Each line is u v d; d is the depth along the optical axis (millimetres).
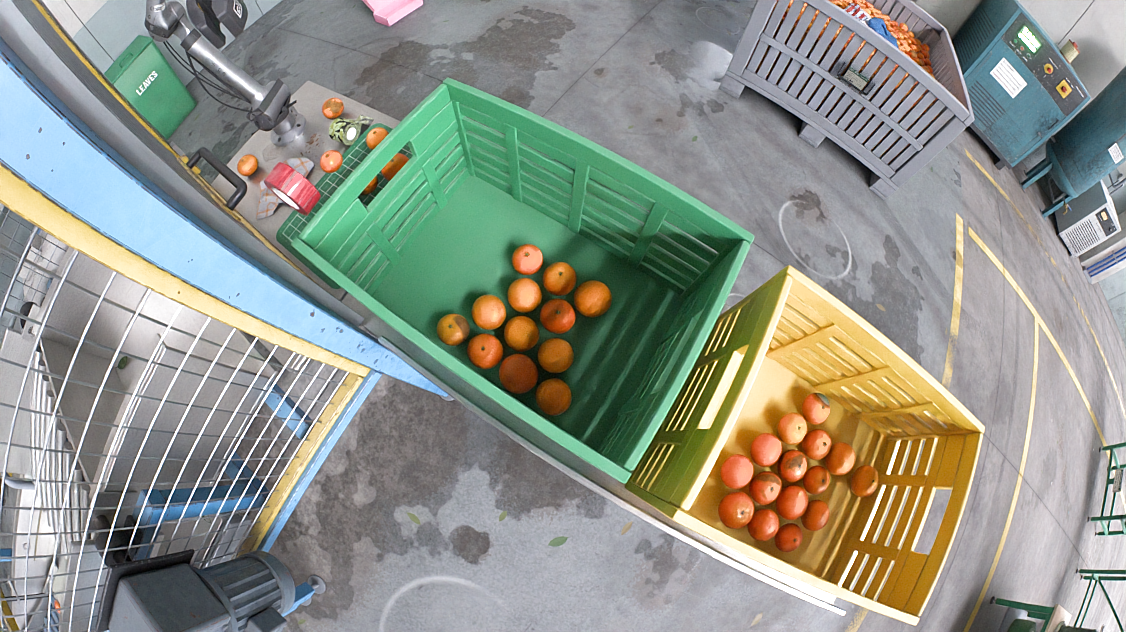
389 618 1113
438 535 1223
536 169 630
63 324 494
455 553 1204
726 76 1746
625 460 391
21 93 68
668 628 1103
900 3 1327
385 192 578
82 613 233
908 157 1361
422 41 1962
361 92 1839
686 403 587
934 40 1307
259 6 2157
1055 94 941
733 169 1673
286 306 421
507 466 1301
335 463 1291
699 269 595
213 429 558
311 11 2176
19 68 59
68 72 108
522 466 1302
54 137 106
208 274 293
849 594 321
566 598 1154
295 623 1073
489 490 1275
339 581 1149
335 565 1169
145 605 240
